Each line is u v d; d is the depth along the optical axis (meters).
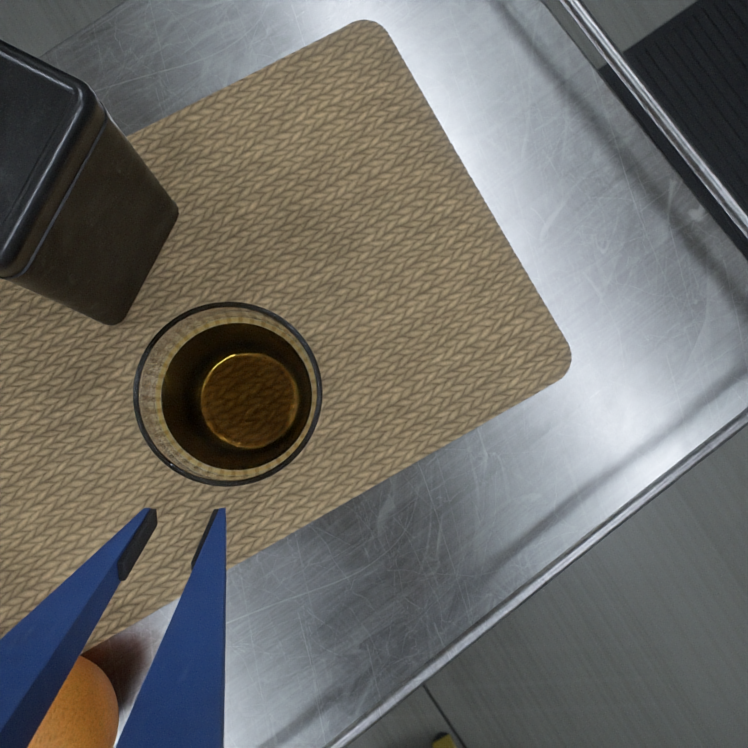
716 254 0.393
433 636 0.368
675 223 0.393
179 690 0.135
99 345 0.369
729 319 0.390
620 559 1.196
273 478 0.368
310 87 0.386
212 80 0.387
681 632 1.191
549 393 0.382
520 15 0.399
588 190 0.392
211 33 0.389
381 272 0.380
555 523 0.376
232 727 0.359
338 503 0.368
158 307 0.372
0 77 0.247
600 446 0.381
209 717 0.128
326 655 0.364
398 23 0.395
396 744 1.153
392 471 0.371
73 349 0.368
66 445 0.364
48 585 0.358
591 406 0.382
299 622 0.365
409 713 1.158
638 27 1.278
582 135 0.395
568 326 0.385
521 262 0.387
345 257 0.379
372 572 0.369
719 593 1.200
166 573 0.361
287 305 0.376
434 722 1.159
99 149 0.268
